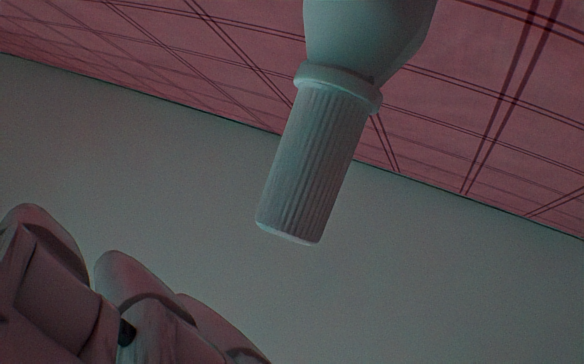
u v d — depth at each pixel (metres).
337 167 0.104
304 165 0.101
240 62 0.327
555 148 0.246
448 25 0.164
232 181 0.645
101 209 0.693
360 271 0.588
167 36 0.320
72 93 0.740
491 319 0.540
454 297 0.556
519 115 0.222
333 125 0.102
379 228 0.590
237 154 0.649
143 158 0.685
